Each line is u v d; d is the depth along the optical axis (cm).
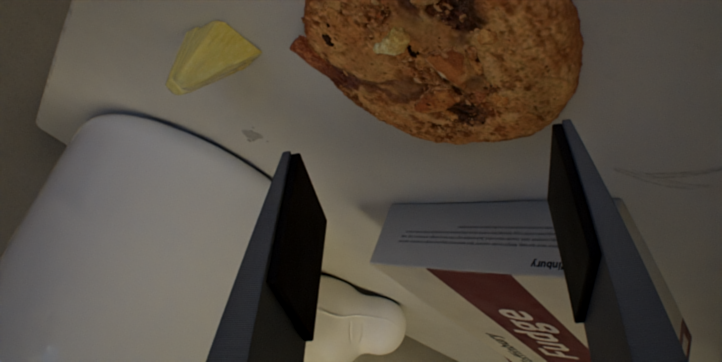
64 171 27.5
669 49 12.6
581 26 13.1
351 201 29.4
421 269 24.0
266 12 17.3
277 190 10.4
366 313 44.2
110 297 23.6
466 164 21.5
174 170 26.7
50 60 44.2
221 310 26.4
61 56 26.3
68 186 26.5
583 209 8.6
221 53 18.8
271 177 30.5
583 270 8.5
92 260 24.1
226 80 22.4
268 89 21.8
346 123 22.0
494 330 29.5
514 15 12.1
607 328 7.9
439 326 49.7
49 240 24.8
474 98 15.0
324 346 42.0
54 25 44.8
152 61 23.2
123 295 23.9
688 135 15.0
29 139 42.3
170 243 25.5
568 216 9.5
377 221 30.7
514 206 22.4
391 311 44.6
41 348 22.1
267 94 22.2
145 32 21.2
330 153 25.0
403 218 26.4
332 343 42.2
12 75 42.0
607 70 14.1
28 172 41.9
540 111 15.0
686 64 12.8
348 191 28.3
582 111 16.0
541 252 20.3
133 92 27.0
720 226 18.5
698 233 19.5
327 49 15.8
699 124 14.4
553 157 10.4
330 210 31.9
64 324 22.7
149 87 25.7
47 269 23.9
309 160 26.6
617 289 7.4
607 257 7.8
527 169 20.1
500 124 16.0
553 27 12.2
